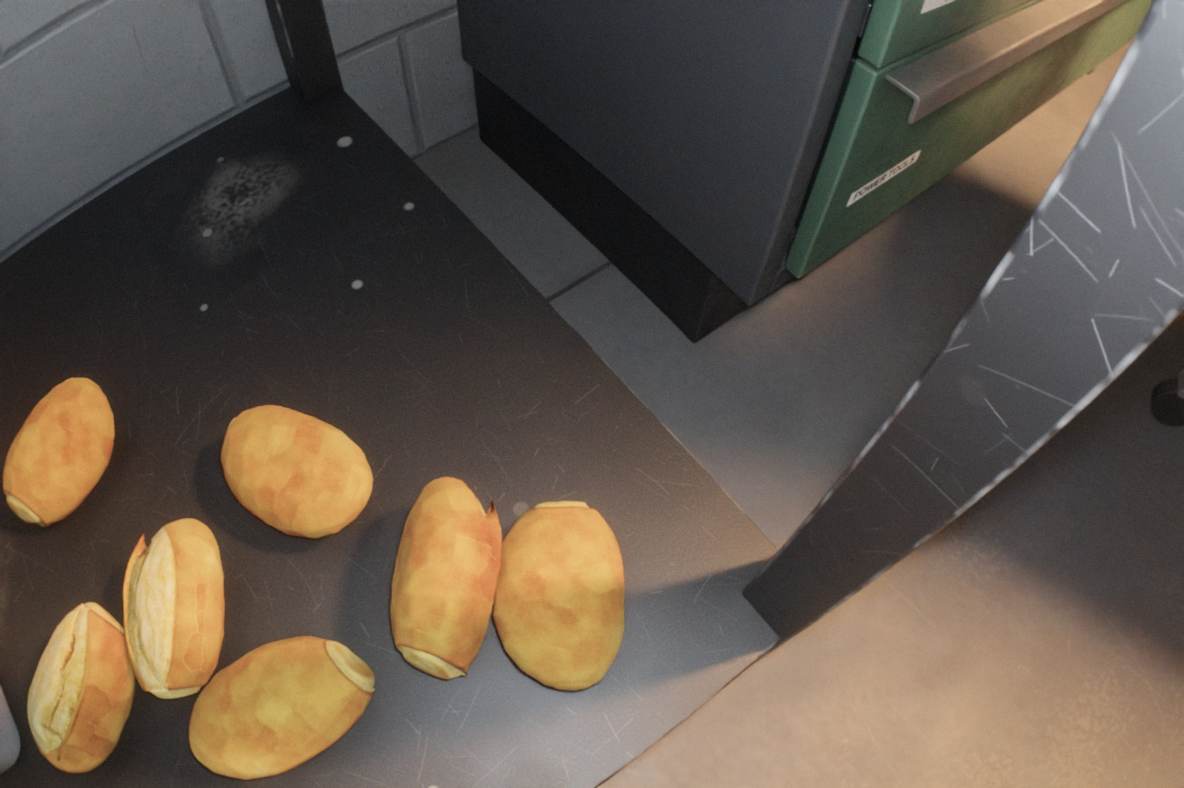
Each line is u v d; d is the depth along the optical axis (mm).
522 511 497
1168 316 135
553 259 880
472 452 518
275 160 663
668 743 620
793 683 644
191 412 531
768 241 597
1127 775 567
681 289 778
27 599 452
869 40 428
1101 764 578
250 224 623
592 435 524
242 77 703
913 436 245
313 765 412
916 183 668
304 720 375
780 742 618
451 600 398
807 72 452
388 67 821
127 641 401
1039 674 634
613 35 598
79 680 376
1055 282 161
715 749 616
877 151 541
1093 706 611
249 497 455
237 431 464
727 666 446
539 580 413
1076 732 599
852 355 818
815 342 826
